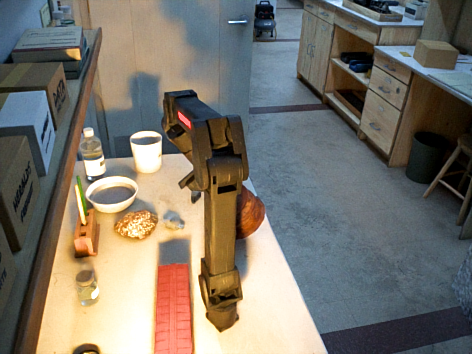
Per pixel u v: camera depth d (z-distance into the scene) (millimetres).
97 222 1122
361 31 3083
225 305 826
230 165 667
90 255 1009
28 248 411
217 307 816
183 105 768
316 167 2898
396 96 2725
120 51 2337
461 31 2892
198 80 2562
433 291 1955
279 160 2961
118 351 796
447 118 2811
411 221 2414
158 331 756
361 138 3298
